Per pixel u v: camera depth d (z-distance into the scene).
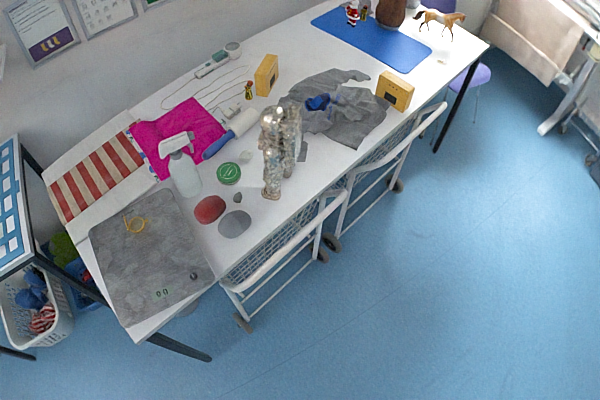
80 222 0.939
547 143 2.232
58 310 1.407
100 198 0.986
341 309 1.696
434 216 1.942
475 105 2.171
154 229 0.929
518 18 2.058
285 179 1.042
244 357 1.579
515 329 1.593
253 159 1.078
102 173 1.025
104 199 0.984
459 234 1.884
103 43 1.184
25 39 0.945
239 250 0.935
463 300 1.696
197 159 1.076
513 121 2.325
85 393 1.431
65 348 1.543
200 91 1.228
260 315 1.683
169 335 1.621
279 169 0.907
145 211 0.955
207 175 1.051
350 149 1.096
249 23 1.520
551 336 1.548
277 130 0.792
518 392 1.414
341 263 1.815
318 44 1.359
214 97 1.210
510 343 1.557
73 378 1.464
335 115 1.120
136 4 1.140
